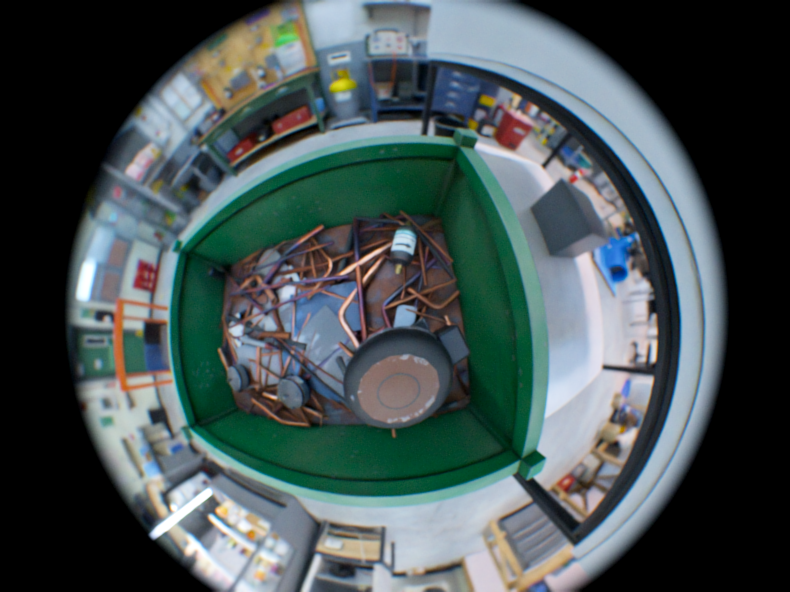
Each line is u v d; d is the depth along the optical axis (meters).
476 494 0.671
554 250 0.574
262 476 0.139
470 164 0.206
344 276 0.404
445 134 0.787
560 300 0.594
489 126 0.858
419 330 0.275
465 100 0.643
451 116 1.092
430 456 0.251
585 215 0.317
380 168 0.284
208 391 0.288
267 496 0.496
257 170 0.976
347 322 0.412
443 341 0.274
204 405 0.245
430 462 0.233
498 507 0.622
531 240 0.625
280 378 0.354
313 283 0.422
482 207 0.227
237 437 0.235
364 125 1.025
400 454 0.272
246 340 0.373
